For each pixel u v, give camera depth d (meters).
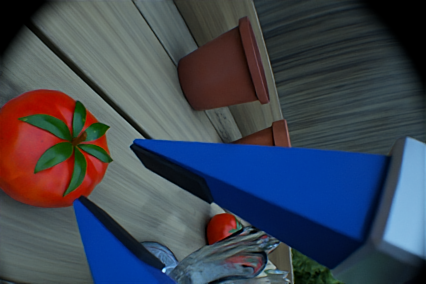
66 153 0.082
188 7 0.322
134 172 0.181
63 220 0.117
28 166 0.072
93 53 0.155
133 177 0.178
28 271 0.094
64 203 0.090
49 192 0.080
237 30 0.244
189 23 0.346
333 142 0.767
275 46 0.479
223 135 0.440
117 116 0.172
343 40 0.439
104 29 0.169
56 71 0.125
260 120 0.548
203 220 0.288
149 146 0.065
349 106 0.620
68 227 0.120
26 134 0.070
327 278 6.601
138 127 0.200
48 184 0.078
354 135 0.725
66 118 0.086
